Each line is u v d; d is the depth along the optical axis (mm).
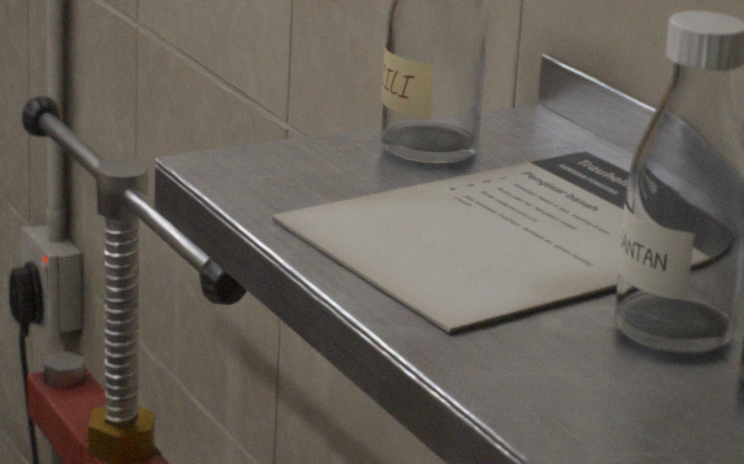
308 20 1372
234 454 1596
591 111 1064
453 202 942
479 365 775
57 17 1815
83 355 1914
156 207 999
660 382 767
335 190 959
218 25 1514
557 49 1094
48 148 1865
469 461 738
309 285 847
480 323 811
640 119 1024
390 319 814
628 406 746
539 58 1112
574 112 1079
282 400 1495
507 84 1146
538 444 713
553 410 740
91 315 1876
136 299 1257
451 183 968
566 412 739
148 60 1656
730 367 783
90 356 1895
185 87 1590
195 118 1579
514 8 1129
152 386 1749
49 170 1871
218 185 958
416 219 918
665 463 702
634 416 738
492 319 815
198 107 1571
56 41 1823
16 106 2008
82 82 1815
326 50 1353
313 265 866
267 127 1456
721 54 758
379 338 796
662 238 777
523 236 904
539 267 869
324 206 929
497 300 831
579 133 1063
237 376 1568
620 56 1040
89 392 1374
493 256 879
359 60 1311
